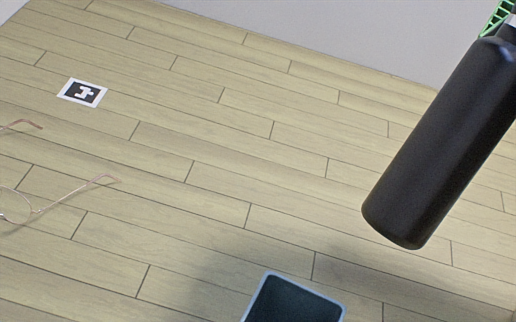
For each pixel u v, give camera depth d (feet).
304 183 3.255
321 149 3.506
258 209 3.031
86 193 2.846
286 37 4.303
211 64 3.888
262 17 4.257
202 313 2.513
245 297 2.622
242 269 2.730
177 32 4.076
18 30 3.673
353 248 2.986
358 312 2.704
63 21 3.856
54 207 2.741
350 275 2.853
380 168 3.503
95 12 4.022
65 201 2.781
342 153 3.524
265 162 3.307
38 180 2.836
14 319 2.302
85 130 3.161
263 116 3.609
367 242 3.039
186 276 2.631
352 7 4.129
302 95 3.870
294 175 3.284
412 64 4.266
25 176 2.836
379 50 4.251
